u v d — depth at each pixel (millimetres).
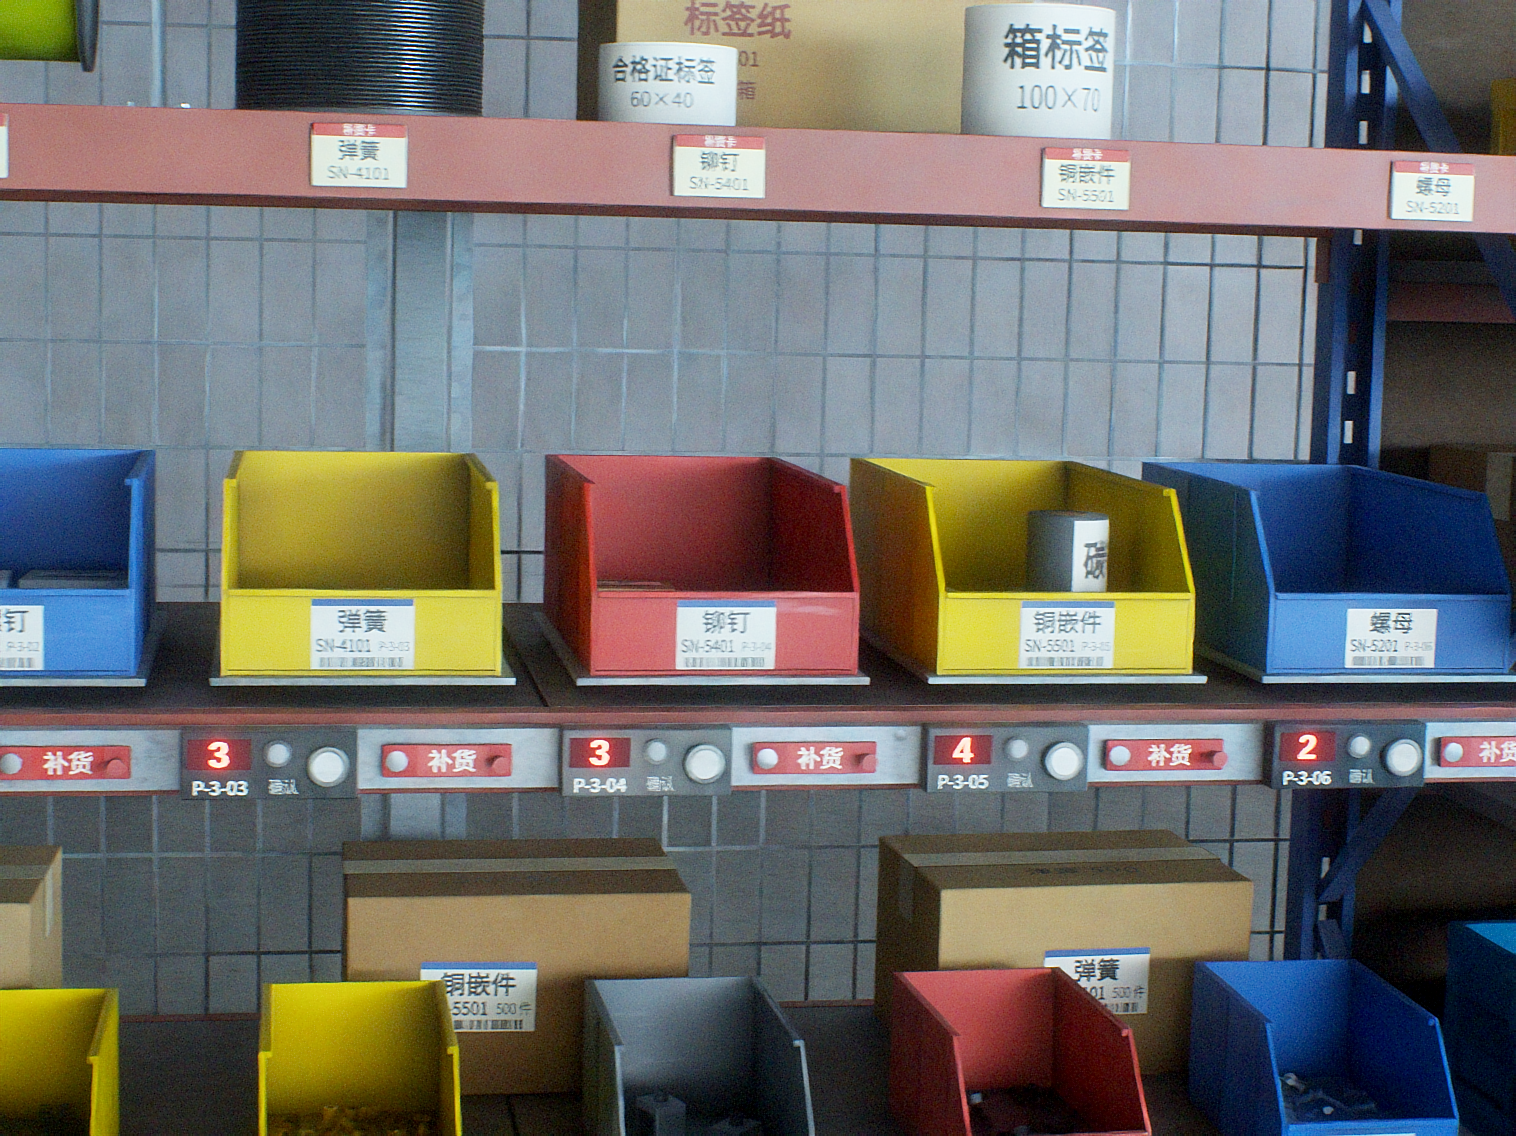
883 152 1911
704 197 1892
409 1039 2195
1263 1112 2133
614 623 1963
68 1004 2137
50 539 2212
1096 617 2029
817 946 5100
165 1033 2436
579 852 2435
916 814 6338
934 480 2341
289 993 2172
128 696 1936
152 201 2367
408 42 1885
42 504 2208
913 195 1919
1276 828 2752
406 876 2324
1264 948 5166
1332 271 2574
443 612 1940
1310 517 2406
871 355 2611
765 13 2173
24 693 1936
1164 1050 2393
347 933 2247
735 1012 2234
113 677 1899
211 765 1837
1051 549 2110
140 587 1984
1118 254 2647
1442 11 2604
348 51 1874
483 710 1918
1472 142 2626
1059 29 1965
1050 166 1930
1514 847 2727
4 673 1890
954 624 2010
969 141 1921
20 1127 2093
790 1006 2584
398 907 2251
